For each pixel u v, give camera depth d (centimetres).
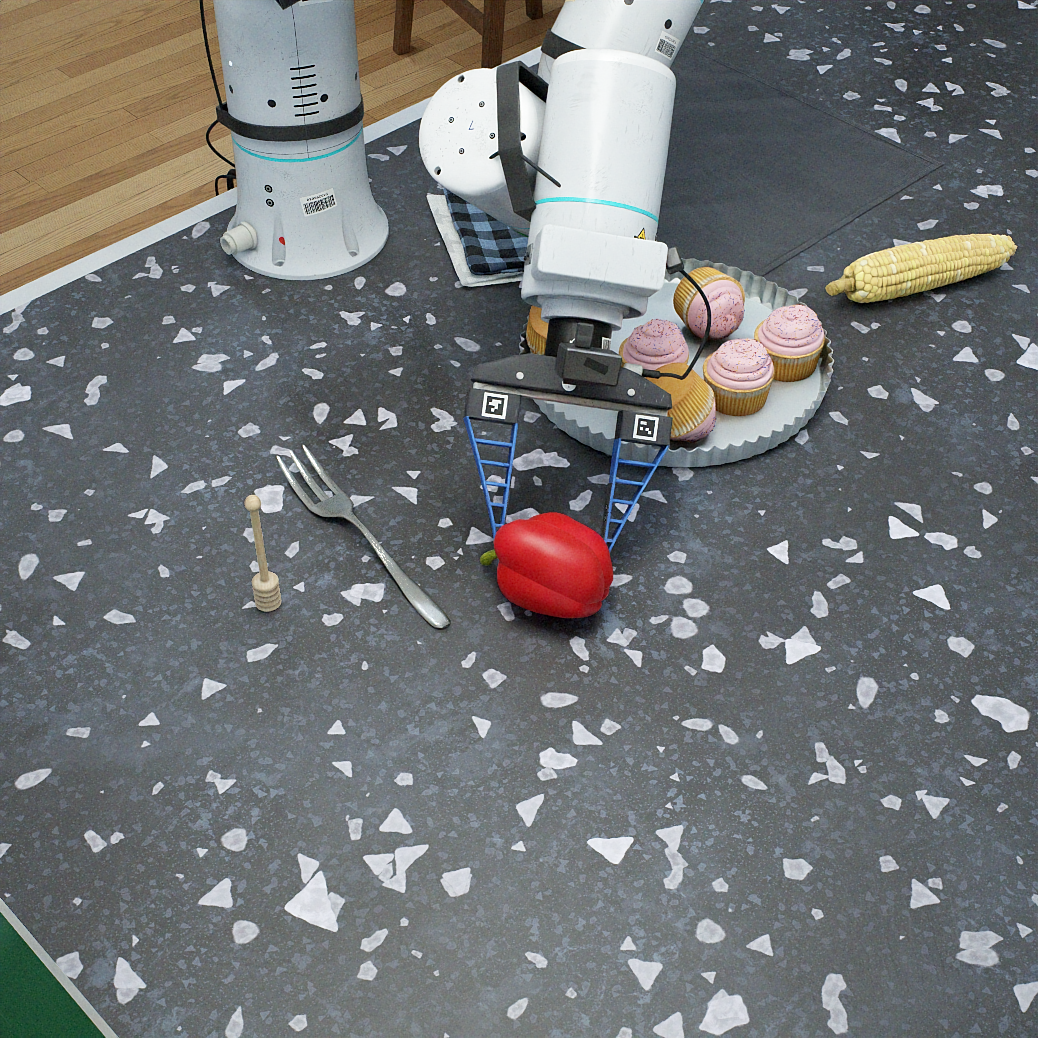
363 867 110.3
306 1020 102.2
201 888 109.1
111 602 128.0
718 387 142.1
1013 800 114.4
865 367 149.2
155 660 123.7
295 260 158.2
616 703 120.7
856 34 194.9
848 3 200.6
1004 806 114.0
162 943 106.1
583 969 104.8
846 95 184.5
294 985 104.0
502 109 126.6
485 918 107.5
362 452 140.7
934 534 133.5
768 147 176.3
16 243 294.0
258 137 150.3
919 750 117.5
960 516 135.0
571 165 124.0
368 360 149.9
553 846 111.6
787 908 108.1
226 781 115.5
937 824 112.9
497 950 105.8
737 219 166.3
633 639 125.2
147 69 339.6
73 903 108.3
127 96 331.6
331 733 118.6
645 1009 102.8
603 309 125.2
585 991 103.7
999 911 107.9
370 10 358.5
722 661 123.6
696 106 182.5
